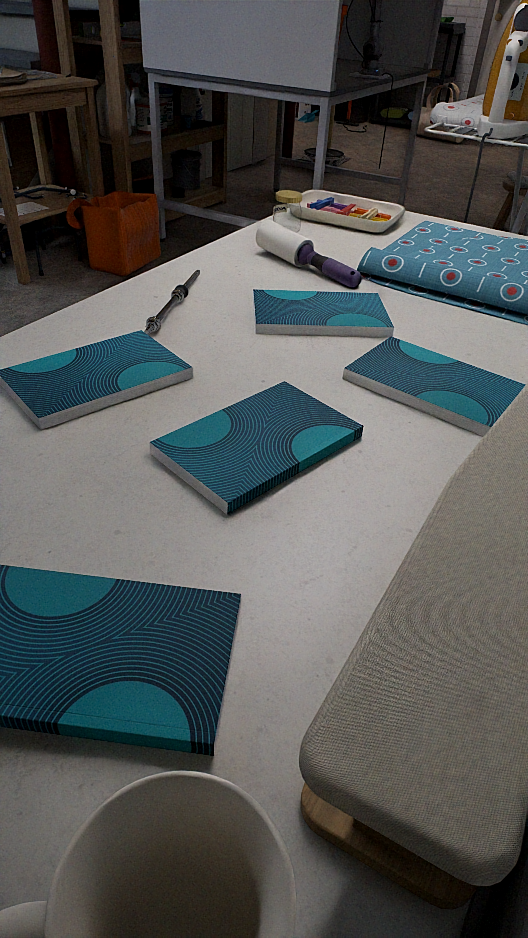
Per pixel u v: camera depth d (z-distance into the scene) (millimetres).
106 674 436
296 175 4662
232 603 491
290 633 490
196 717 414
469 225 1374
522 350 902
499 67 1371
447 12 6055
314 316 922
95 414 717
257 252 1170
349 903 348
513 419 553
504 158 5531
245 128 4607
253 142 4746
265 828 277
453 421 737
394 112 6422
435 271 1030
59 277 2903
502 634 367
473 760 306
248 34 2556
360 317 927
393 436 713
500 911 375
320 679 459
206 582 527
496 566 410
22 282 2810
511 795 293
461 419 729
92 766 400
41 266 2884
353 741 310
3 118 2945
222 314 947
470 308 1006
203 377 796
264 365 828
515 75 1354
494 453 511
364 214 1314
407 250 1202
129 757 406
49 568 530
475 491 471
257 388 781
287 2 2423
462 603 384
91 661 444
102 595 491
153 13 2705
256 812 282
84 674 435
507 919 356
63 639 457
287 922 249
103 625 468
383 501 622
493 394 768
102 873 279
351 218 1280
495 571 406
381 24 3486
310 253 1092
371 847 358
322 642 485
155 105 2948
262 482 611
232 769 404
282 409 717
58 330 878
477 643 361
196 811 295
